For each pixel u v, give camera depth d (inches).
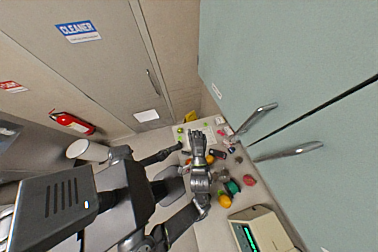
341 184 4.59
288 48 5.14
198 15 30.03
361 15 3.15
